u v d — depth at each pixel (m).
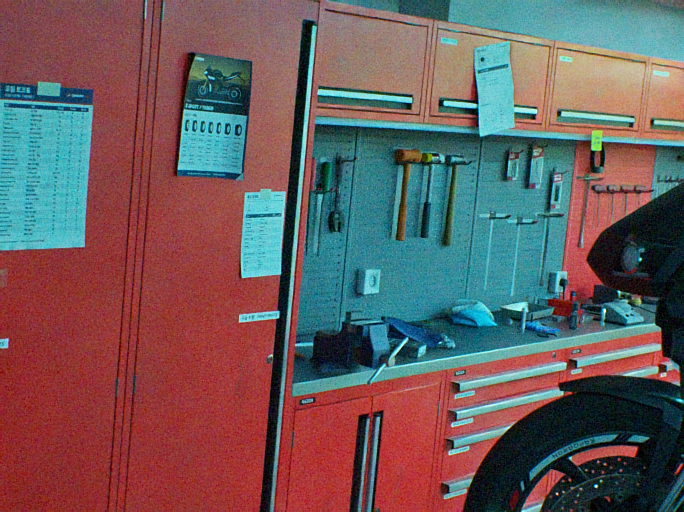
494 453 2.430
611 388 2.366
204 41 3.181
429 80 4.222
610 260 2.334
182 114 3.160
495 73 4.493
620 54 5.155
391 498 4.070
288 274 3.553
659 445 2.294
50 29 2.830
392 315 4.711
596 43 5.584
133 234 3.096
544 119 4.792
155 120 3.097
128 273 3.102
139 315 3.149
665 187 6.228
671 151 6.274
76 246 2.963
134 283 3.121
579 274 5.714
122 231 3.069
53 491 3.023
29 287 2.887
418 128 4.257
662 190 6.210
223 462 3.451
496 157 5.079
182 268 3.235
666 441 2.292
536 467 2.399
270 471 3.619
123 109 3.018
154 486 3.270
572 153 5.518
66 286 2.965
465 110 4.432
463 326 4.809
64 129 2.896
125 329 3.120
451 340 4.381
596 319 5.219
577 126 4.984
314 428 3.729
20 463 2.938
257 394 3.515
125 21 2.985
